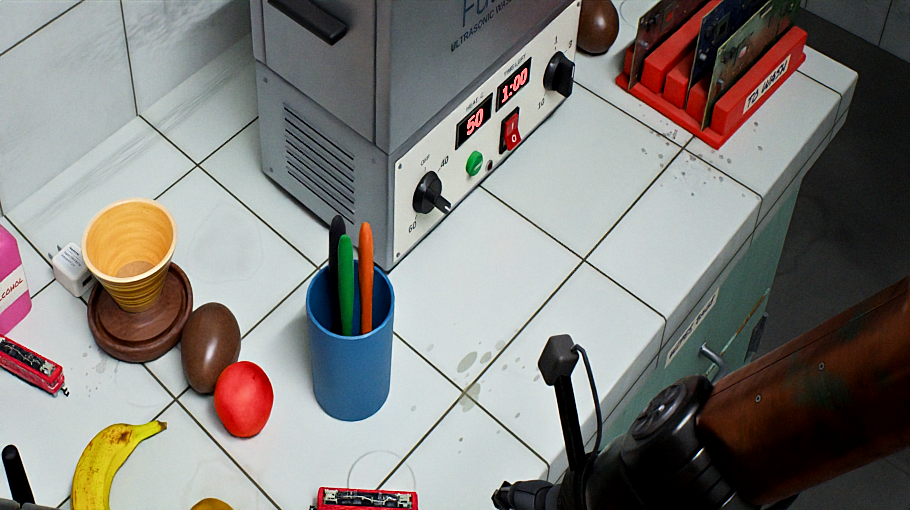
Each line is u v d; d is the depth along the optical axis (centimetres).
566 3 118.6
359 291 99.4
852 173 240.5
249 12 141.8
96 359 109.9
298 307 112.5
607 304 110.0
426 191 108.9
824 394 55.2
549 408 102.5
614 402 106.0
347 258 93.8
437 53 103.2
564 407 73.3
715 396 63.8
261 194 123.4
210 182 125.2
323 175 114.1
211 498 94.6
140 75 131.9
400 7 95.9
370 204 109.8
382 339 97.8
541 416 102.0
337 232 95.4
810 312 216.7
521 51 114.9
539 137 126.3
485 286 112.6
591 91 130.9
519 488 81.2
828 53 267.4
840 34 271.8
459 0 102.5
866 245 226.8
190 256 118.1
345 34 100.8
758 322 144.2
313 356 101.1
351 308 97.3
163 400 106.2
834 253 226.1
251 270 116.2
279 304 112.9
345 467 100.0
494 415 102.4
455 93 108.6
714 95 121.7
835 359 54.9
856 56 266.0
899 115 251.5
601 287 111.4
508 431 101.2
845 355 54.3
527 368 105.6
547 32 117.6
